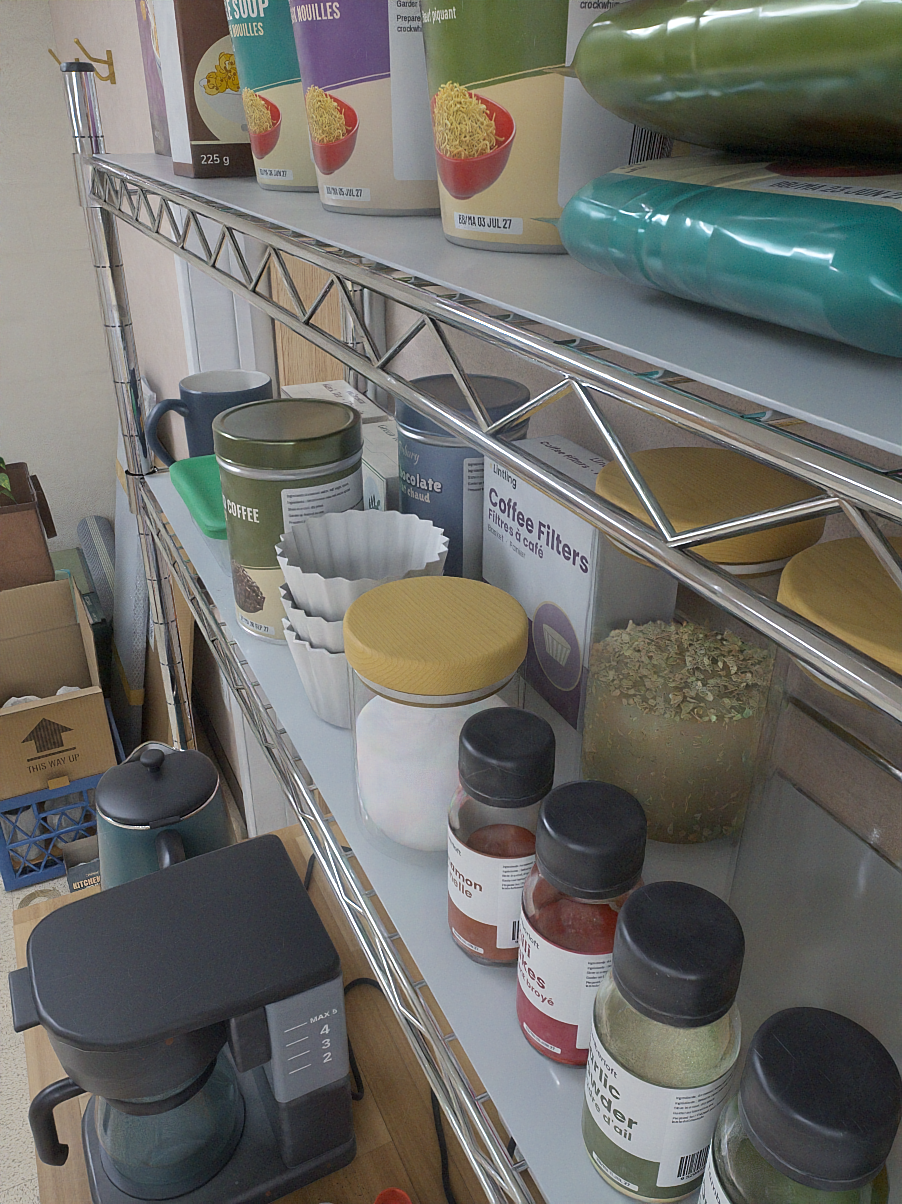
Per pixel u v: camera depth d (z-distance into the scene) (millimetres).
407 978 394
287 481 575
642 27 184
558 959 328
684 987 266
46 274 3095
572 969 328
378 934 415
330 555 567
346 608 499
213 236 1765
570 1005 336
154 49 713
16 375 3184
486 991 386
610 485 406
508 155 274
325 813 2423
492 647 403
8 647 2376
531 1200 315
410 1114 865
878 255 144
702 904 287
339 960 714
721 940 274
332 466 583
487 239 290
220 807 953
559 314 208
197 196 485
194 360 1852
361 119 359
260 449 565
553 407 701
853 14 139
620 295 228
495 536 585
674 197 188
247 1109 835
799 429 488
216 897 766
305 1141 778
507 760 349
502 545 579
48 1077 897
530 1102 343
